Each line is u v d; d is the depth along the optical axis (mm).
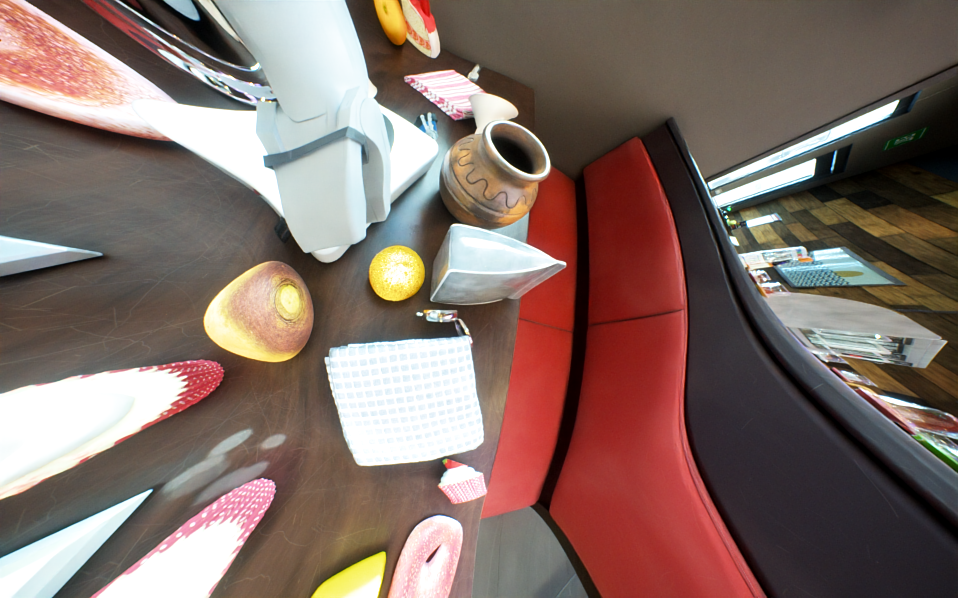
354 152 127
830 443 284
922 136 3860
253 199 227
